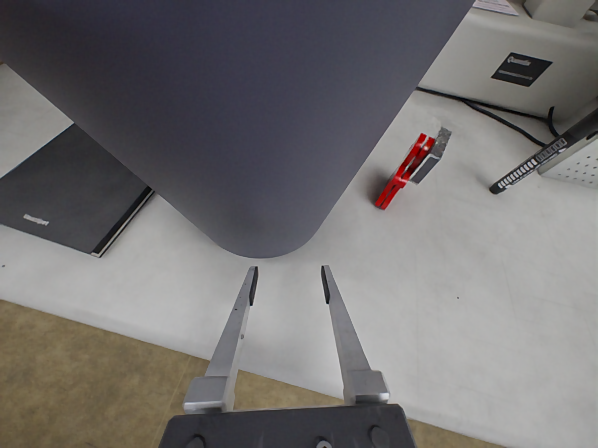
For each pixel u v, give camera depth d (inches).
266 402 38.55
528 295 9.79
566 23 13.64
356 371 4.02
